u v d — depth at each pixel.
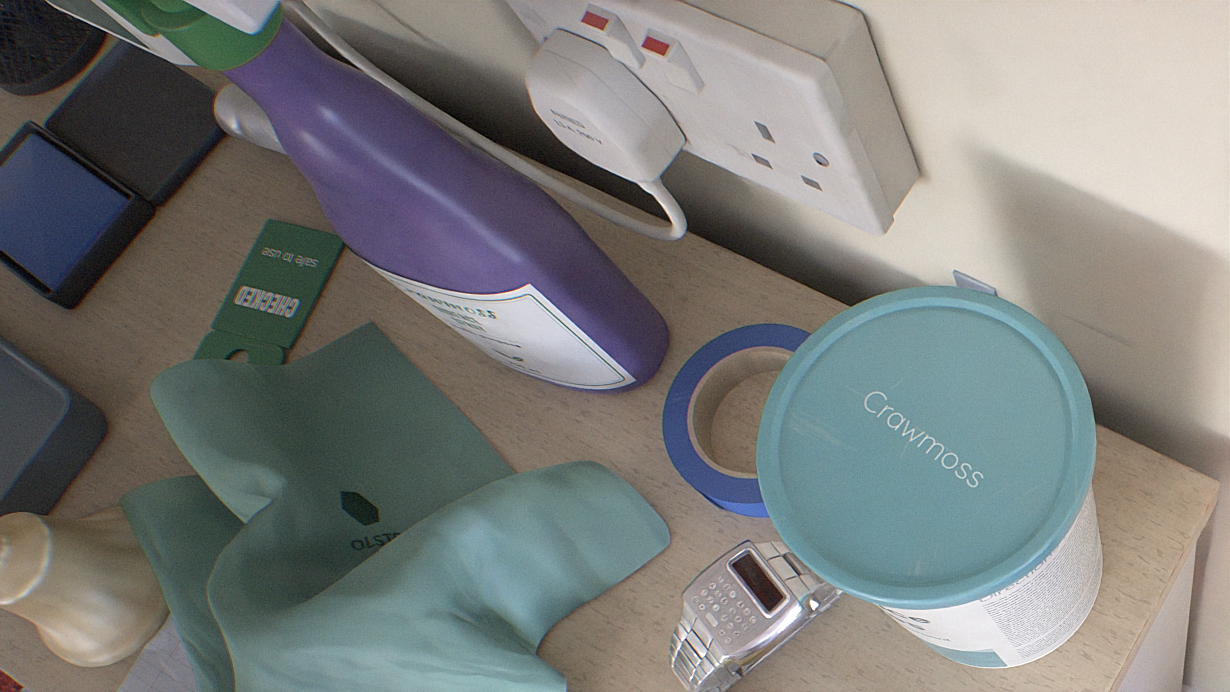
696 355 0.477
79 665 0.468
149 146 0.537
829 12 0.314
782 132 0.345
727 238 0.568
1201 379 0.442
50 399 0.502
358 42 0.559
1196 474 0.478
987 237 0.417
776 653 0.463
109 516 0.473
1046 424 0.326
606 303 0.439
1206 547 0.666
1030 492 0.321
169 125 0.540
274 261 0.516
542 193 0.398
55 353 0.512
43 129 0.528
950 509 0.320
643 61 0.341
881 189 0.369
